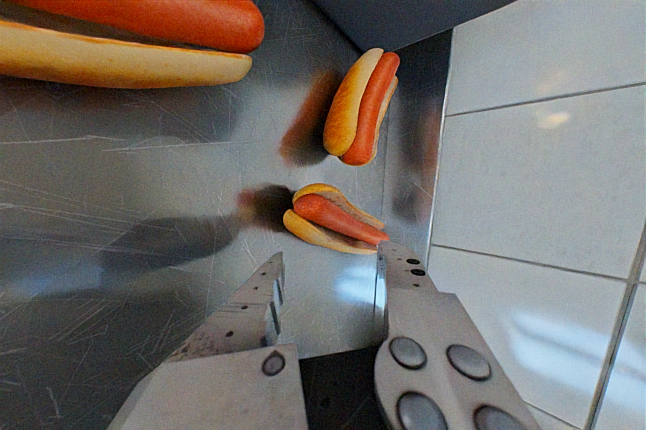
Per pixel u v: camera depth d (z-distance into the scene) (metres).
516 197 0.193
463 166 0.216
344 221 0.123
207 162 0.095
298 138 0.137
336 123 0.129
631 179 0.152
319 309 0.181
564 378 0.186
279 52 0.117
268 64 0.113
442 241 0.237
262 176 0.118
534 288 0.192
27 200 0.059
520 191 0.191
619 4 0.147
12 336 0.059
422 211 0.232
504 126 0.193
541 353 0.194
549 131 0.175
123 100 0.071
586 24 0.157
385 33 0.155
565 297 0.180
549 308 0.187
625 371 0.163
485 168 0.205
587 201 0.166
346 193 0.192
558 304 0.183
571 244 0.174
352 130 0.123
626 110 0.150
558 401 0.190
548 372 0.192
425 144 0.222
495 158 0.199
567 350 0.183
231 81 0.074
